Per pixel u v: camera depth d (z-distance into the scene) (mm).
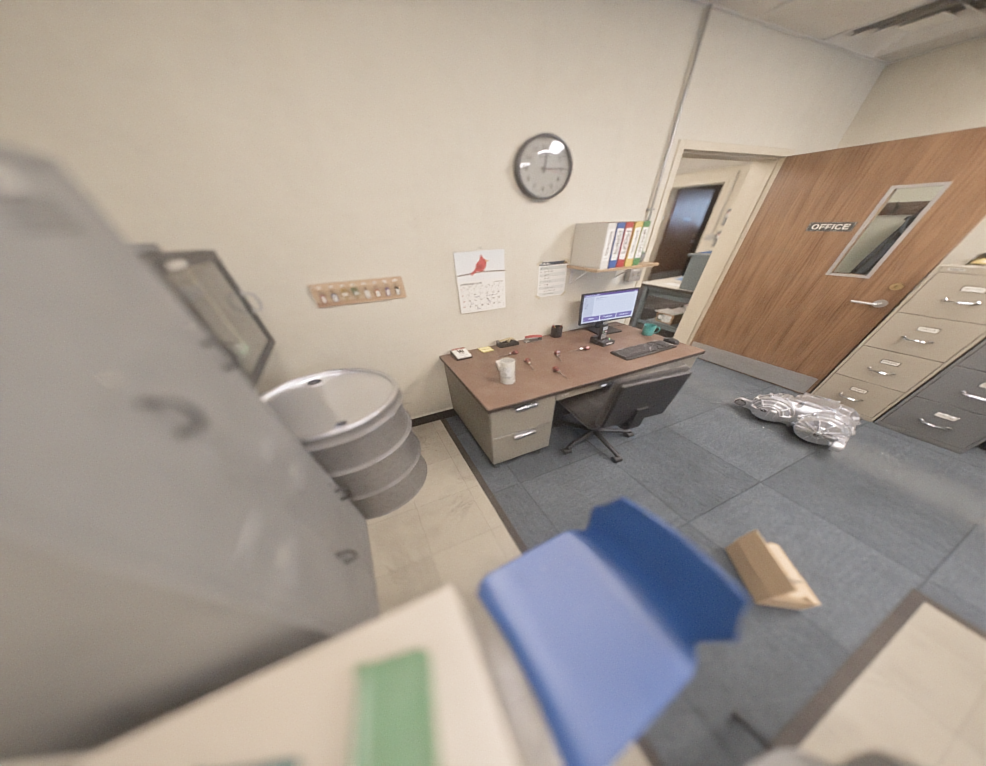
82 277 433
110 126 886
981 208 1502
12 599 301
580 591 888
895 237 2037
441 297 1665
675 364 1839
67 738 519
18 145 844
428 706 489
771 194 2156
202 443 542
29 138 845
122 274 514
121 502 361
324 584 784
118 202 983
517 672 997
